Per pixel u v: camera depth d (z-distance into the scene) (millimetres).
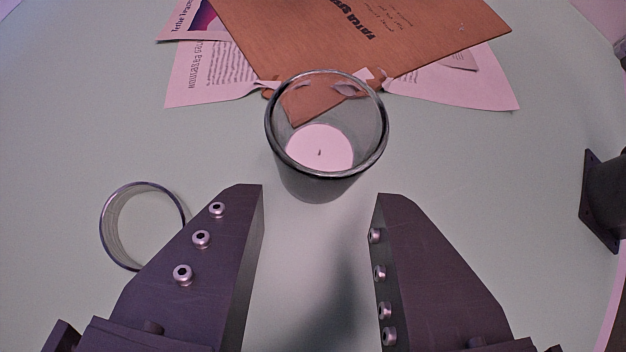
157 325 55
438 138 200
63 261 151
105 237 144
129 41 210
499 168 198
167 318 62
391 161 192
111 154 178
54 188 166
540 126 217
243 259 85
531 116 219
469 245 178
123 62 202
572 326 162
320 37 212
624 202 152
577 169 208
